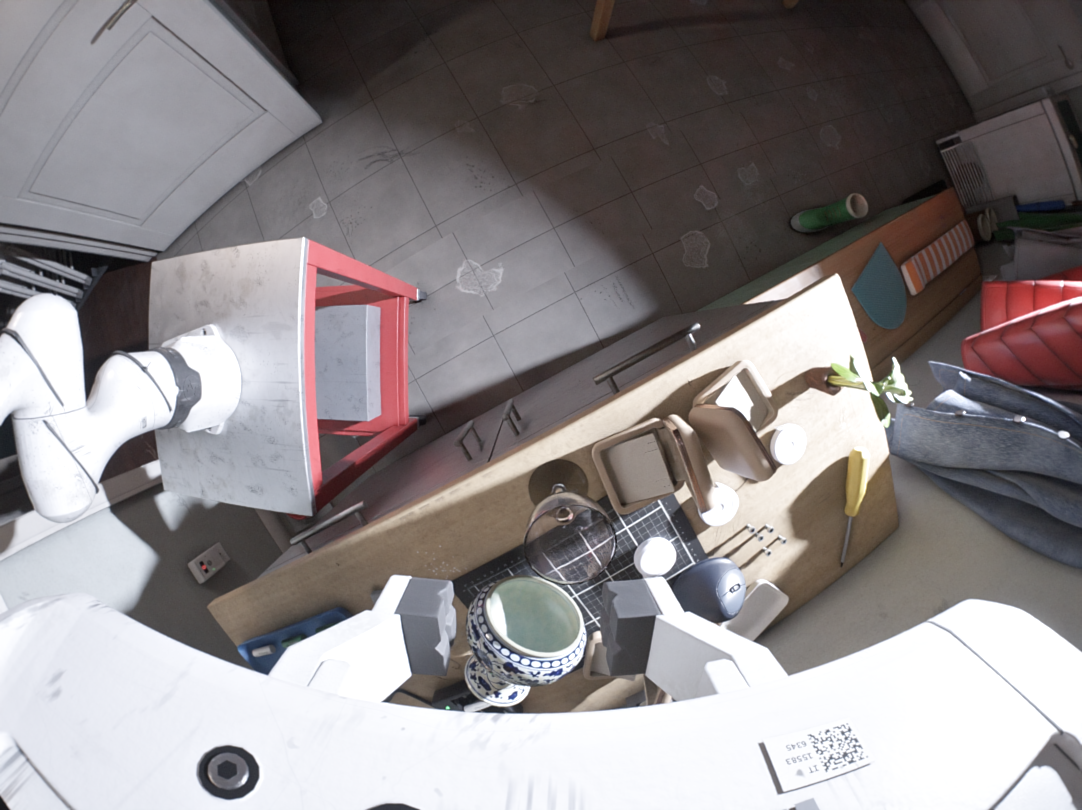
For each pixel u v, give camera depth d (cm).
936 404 46.8
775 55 124.4
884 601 41.9
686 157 128.5
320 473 61.3
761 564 49.4
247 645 45.5
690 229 131.9
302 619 45.8
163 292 50.3
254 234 119.9
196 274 50.7
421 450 116.3
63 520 19.7
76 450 22.0
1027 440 30.0
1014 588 26.3
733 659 5.8
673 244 132.1
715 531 48.1
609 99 123.9
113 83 38.1
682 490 47.0
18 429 15.1
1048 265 53.2
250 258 51.5
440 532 45.5
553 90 122.2
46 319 17.7
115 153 57.2
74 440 21.9
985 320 60.0
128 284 114.9
